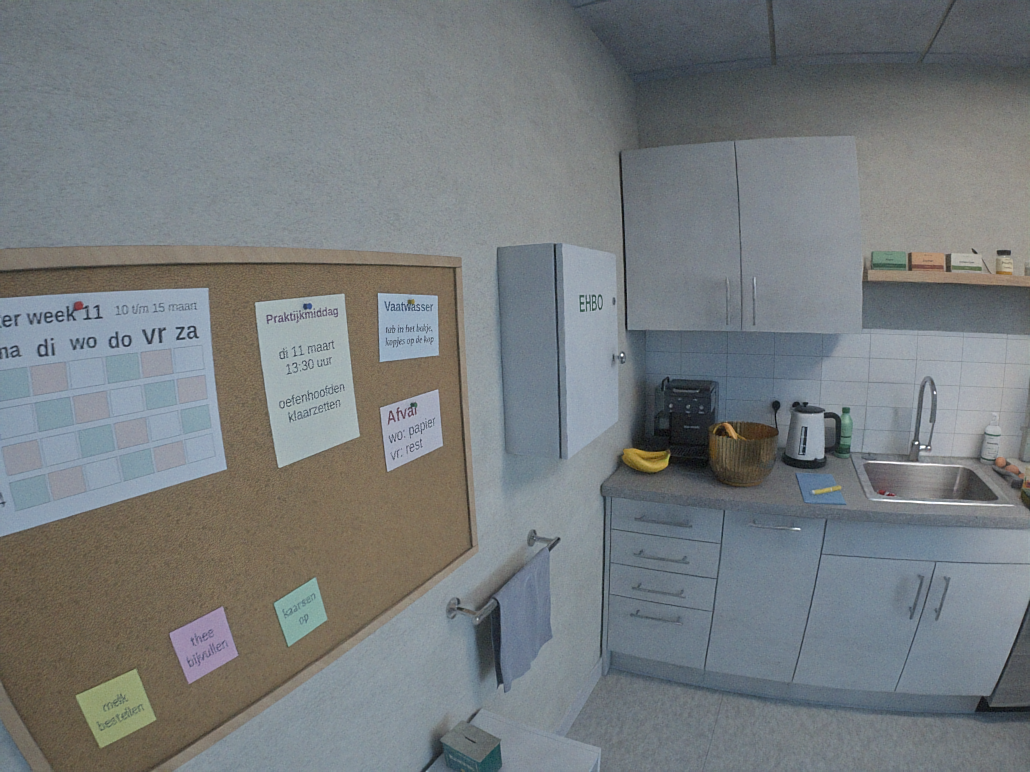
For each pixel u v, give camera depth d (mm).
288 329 600
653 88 2007
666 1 1343
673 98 1977
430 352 862
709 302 1753
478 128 980
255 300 554
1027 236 1386
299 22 565
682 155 1707
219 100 487
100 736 341
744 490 1585
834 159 1463
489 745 839
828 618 1442
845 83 1633
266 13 517
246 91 517
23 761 267
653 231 1805
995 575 1154
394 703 796
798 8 1279
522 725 987
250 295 547
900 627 1322
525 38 1138
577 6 1410
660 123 2024
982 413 1568
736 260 1684
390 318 769
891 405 1754
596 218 1612
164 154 439
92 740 333
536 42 1192
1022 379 1467
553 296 1025
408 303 803
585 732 1578
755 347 1992
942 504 1268
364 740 720
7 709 261
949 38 1226
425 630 882
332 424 671
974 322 1551
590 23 1514
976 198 1469
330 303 660
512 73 1090
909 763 1133
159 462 448
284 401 598
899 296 1690
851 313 1524
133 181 413
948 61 1390
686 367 2143
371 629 728
